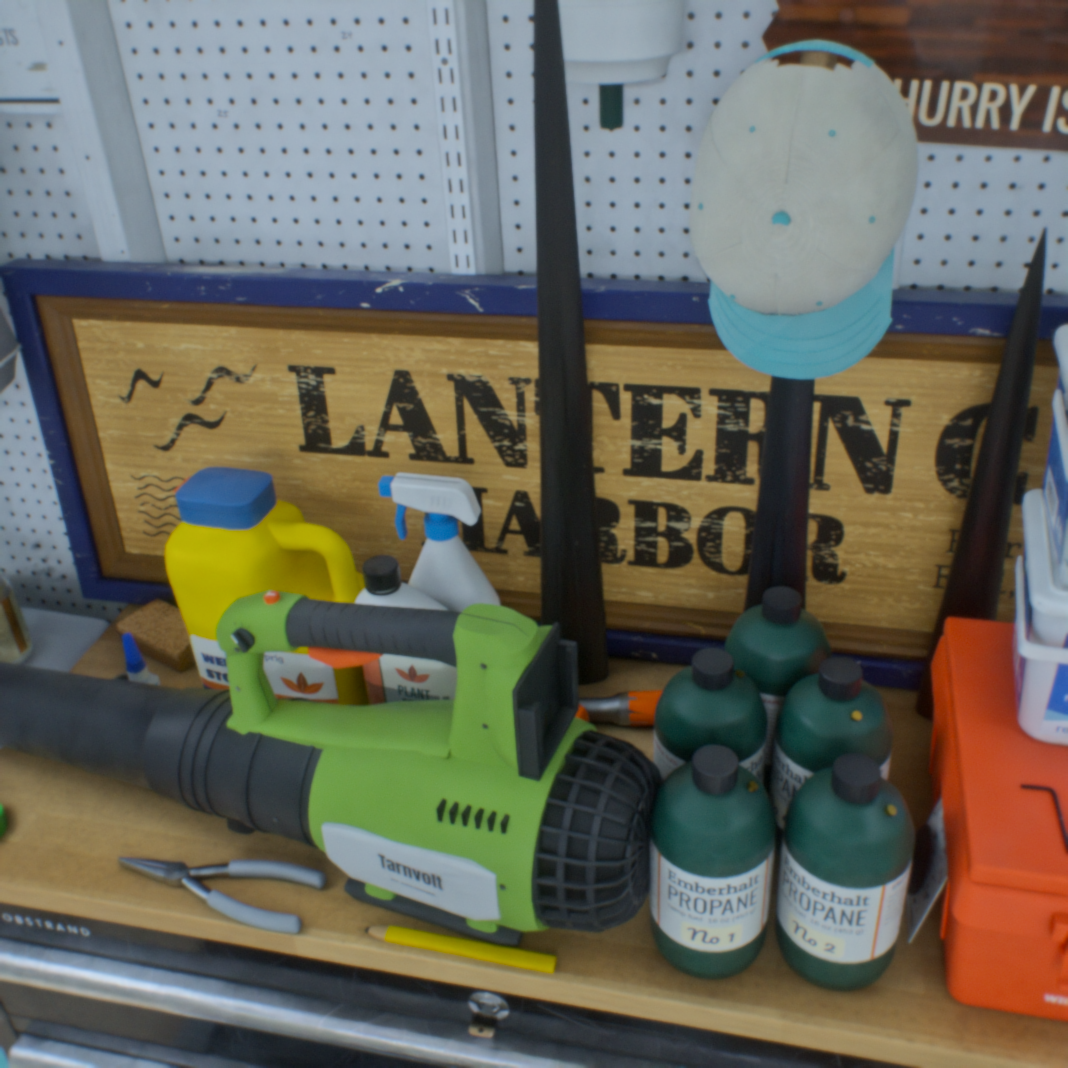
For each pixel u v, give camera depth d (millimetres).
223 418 1294
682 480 1194
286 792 981
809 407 1005
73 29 1134
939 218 1103
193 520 1125
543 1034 1002
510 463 1233
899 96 849
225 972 1068
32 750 1136
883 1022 901
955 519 1143
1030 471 1102
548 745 892
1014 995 886
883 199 829
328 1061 1108
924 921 978
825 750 940
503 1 1090
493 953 966
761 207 851
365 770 940
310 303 1174
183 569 1126
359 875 961
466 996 998
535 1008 984
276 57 1170
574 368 1064
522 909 893
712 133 873
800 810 870
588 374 1164
